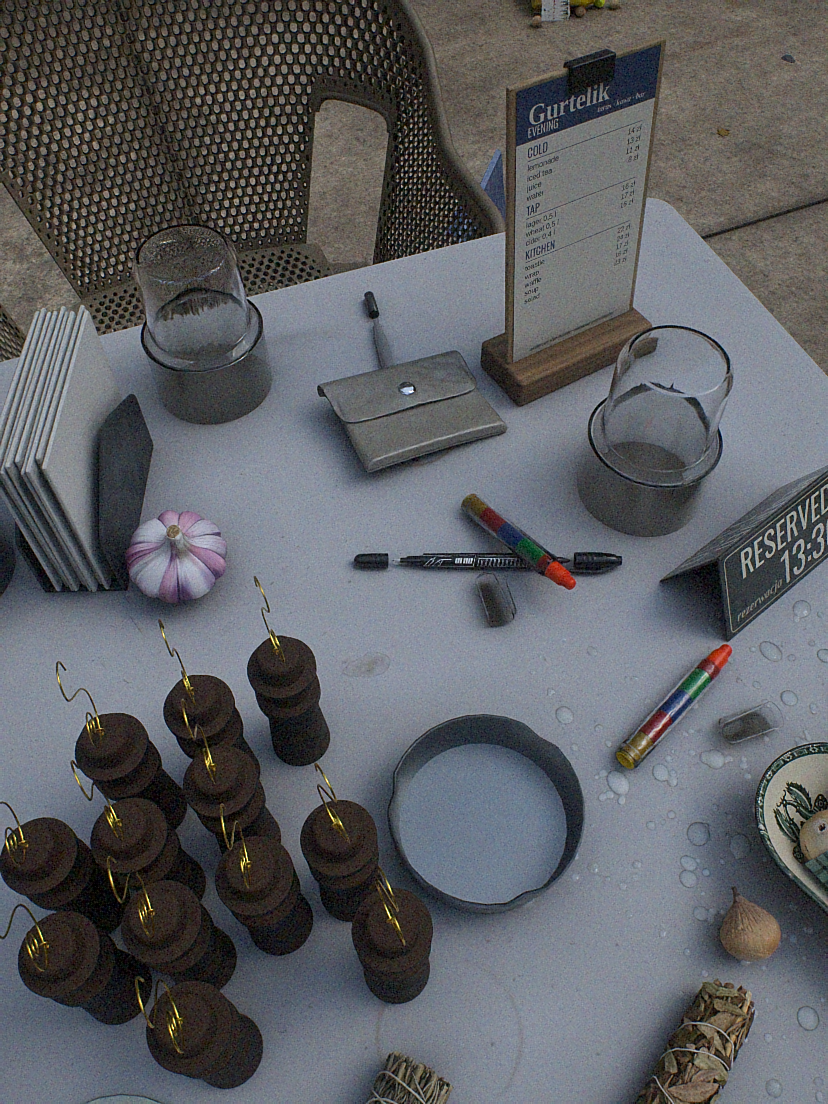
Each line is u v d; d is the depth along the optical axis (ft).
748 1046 1.376
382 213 3.737
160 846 1.268
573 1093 1.343
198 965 1.269
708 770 1.630
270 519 1.952
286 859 1.258
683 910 1.492
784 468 2.028
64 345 1.683
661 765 1.633
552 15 8.150
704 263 2.434
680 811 1.587
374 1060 1.369
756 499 1.979
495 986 1.428
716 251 6.273
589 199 1.905
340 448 2.065
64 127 3.425
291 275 3.875
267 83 7.558
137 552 1.746
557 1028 1.393
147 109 3.534
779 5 8.365
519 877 1.512
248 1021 1.351
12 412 1.591
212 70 3.523
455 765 1.624
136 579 1.746
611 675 1.738
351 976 1.437
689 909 1.493
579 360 2.123
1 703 1.708
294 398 2.154
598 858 1.542
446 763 1.626
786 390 2.165
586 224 1.948
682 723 1.682
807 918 1.483
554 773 1.586
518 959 1.451
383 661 1.757
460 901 1.406
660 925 1.479
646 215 2.555
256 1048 1.338
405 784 1.584
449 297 2.357
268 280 3.859
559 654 1.765
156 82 3.490
